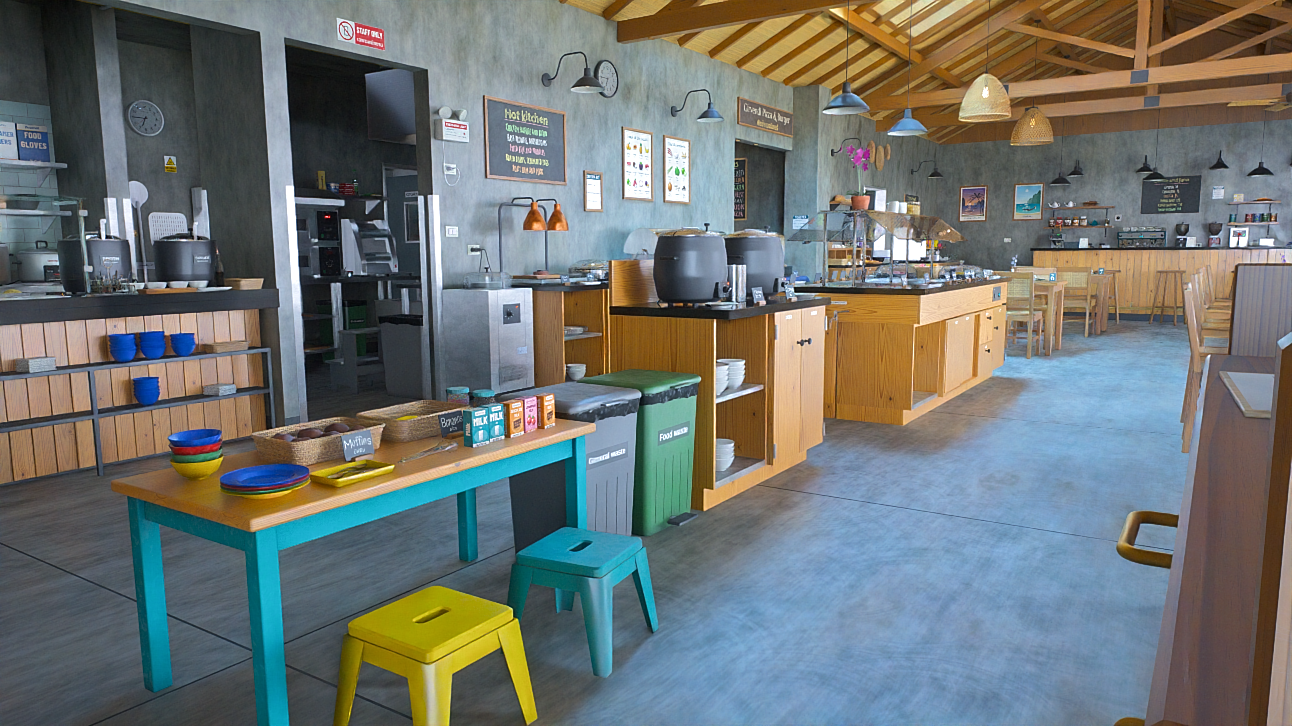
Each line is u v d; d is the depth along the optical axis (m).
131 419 4.601
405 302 6.910
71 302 4.148
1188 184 14.541
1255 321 0.931
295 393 5.229
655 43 8.197
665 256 3.730
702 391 3.598
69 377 4.347
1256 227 14.106
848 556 3.113
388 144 9.634
